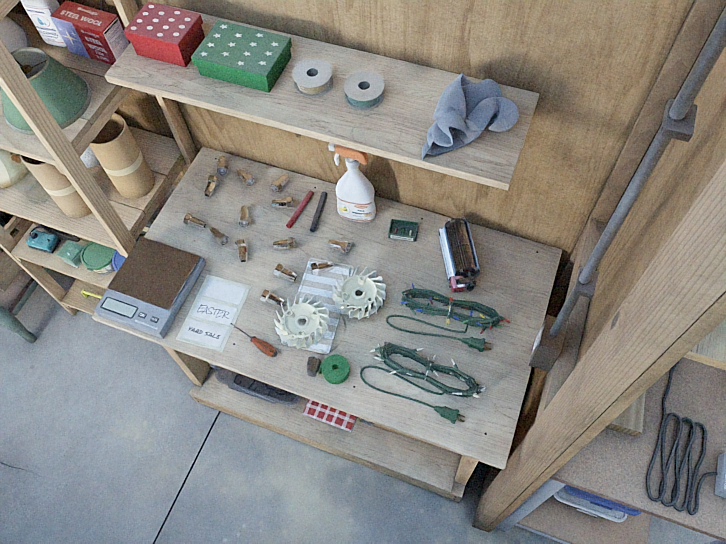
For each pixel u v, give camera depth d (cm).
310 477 218.9
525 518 189.4
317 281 159.5
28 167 154.8
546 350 125.9
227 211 171.8
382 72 126.5
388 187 167.8
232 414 219.5
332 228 167.9
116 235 161.5
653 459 130.6
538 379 186.0
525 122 118.6
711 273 55.7
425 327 152.5
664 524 207.4
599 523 188.0
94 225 171.0
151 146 184.5
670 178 94.4
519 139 116.5
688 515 125.6
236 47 124.4
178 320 155.6
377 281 156.2
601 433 134.3
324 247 164.9
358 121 120.1
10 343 248.5
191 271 157.7
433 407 141.1
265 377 147.4
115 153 158.9
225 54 123.5
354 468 219.9
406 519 210.9
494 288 157.2
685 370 140.7
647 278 71.0
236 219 170.4
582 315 133.2
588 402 89.1
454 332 151.6
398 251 163.6
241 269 162.4
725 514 125.4
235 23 135.5
